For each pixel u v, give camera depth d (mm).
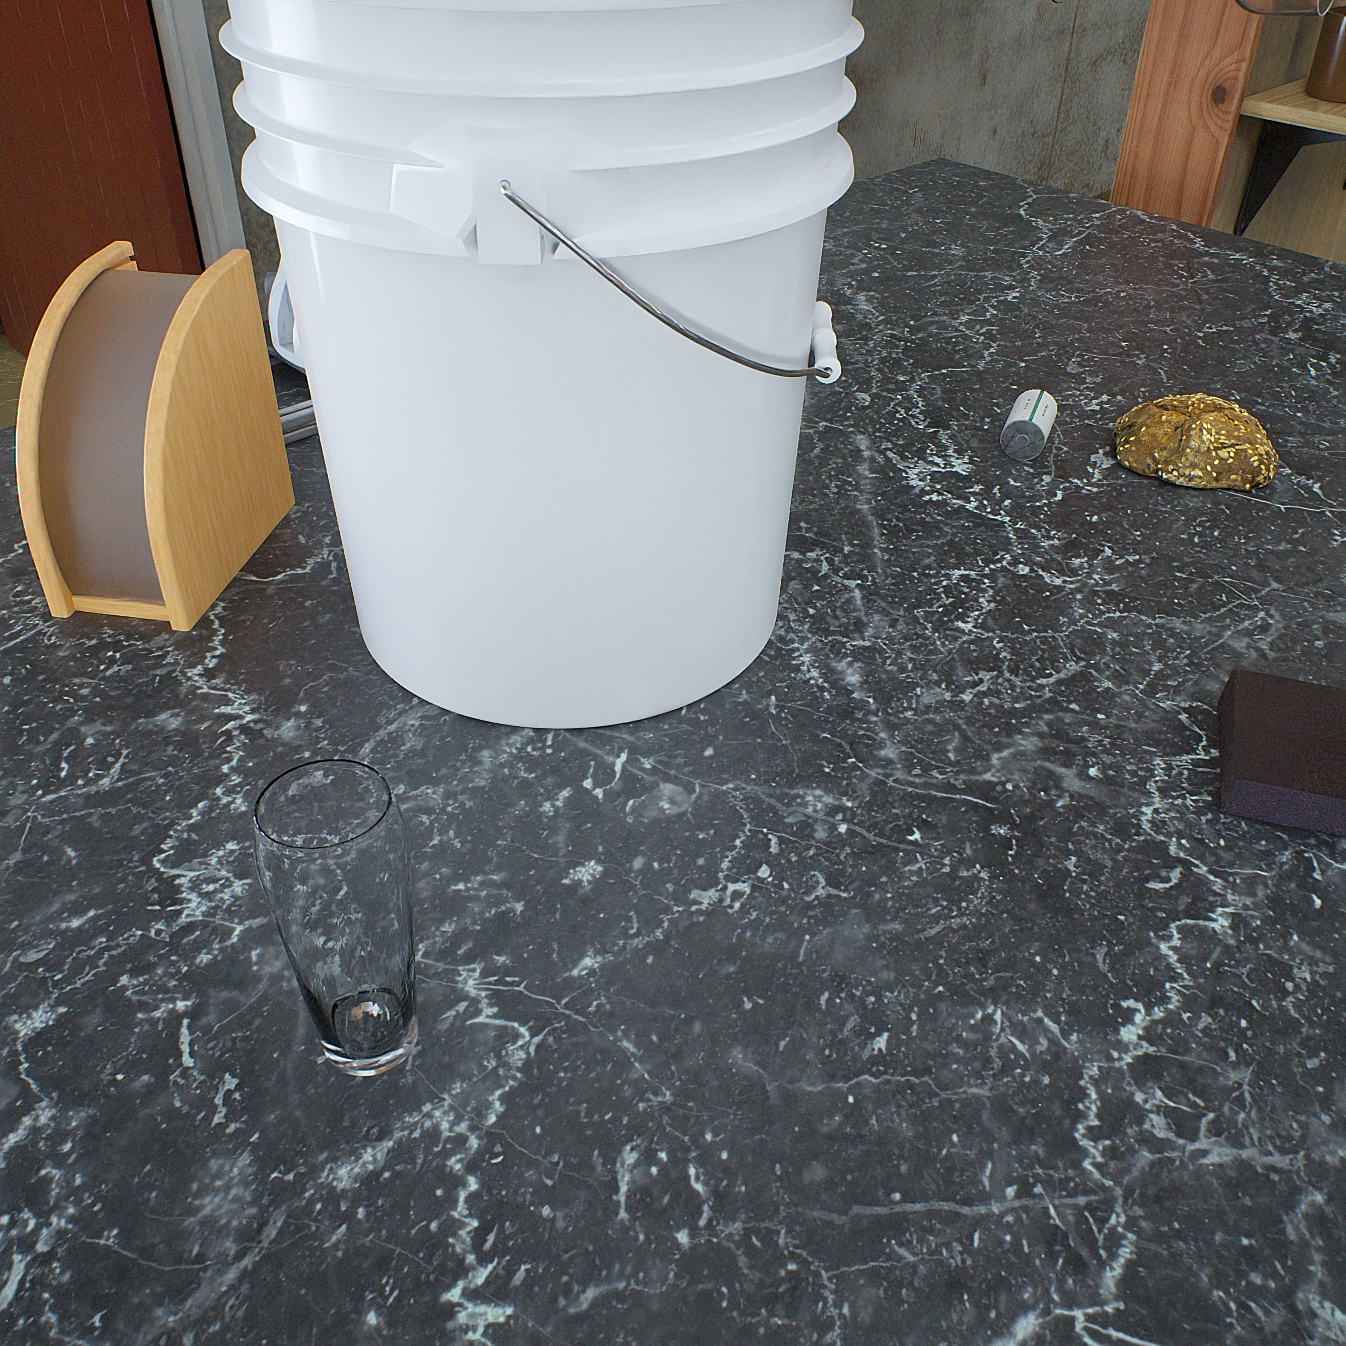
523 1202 486
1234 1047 547
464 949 586
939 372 1109
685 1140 508
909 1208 486
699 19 501
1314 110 1534
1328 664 771
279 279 1036
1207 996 569
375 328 584
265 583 829
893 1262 469
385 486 643
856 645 781
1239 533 895
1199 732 718
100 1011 555
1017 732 716
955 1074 535
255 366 831
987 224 1438
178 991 564
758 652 764
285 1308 453
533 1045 544
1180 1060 541
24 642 774
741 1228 479
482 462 607
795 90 552
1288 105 1552
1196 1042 549
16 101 2647
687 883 621
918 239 1393
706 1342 445
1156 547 878
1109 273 1315
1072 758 699
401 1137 508
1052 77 3927
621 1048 543
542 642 672
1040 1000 566
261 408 846
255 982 569
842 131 3361
